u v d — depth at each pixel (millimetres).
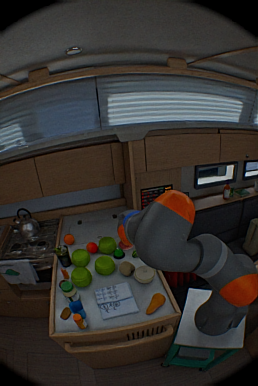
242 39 286
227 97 926
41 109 817
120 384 900
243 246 1576
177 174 1384
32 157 1327
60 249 1048
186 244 473
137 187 1364
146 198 1415
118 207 1707
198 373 890
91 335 660
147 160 1272
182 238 455
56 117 878
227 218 1615
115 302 836
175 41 419
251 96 914
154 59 662
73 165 1401
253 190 1815
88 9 208
